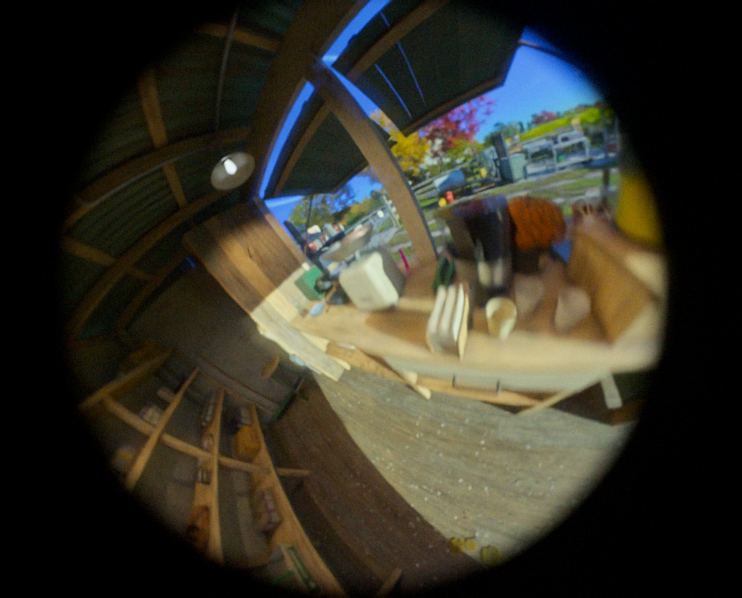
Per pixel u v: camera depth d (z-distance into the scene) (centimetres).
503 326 19.9
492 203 17.6
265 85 27.7
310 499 45.2
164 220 50.5
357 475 56.1
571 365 9.0
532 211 17.4
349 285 57.0
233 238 84.1
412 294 54.4
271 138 51.9
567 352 10.6
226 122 38.5
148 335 55.6
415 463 50.7
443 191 462.9
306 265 128.5
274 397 142.2
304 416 119.5
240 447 57.0
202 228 66.1
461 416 60.0
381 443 71.0
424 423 69.5
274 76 24.2
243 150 70.1
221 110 29.7
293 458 80.0
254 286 94.9
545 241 17.0
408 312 48.2
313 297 114.2
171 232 63.1
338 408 112.4
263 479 42.1
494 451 33.7
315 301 117.6
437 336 26.2
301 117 45.8
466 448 43.7
